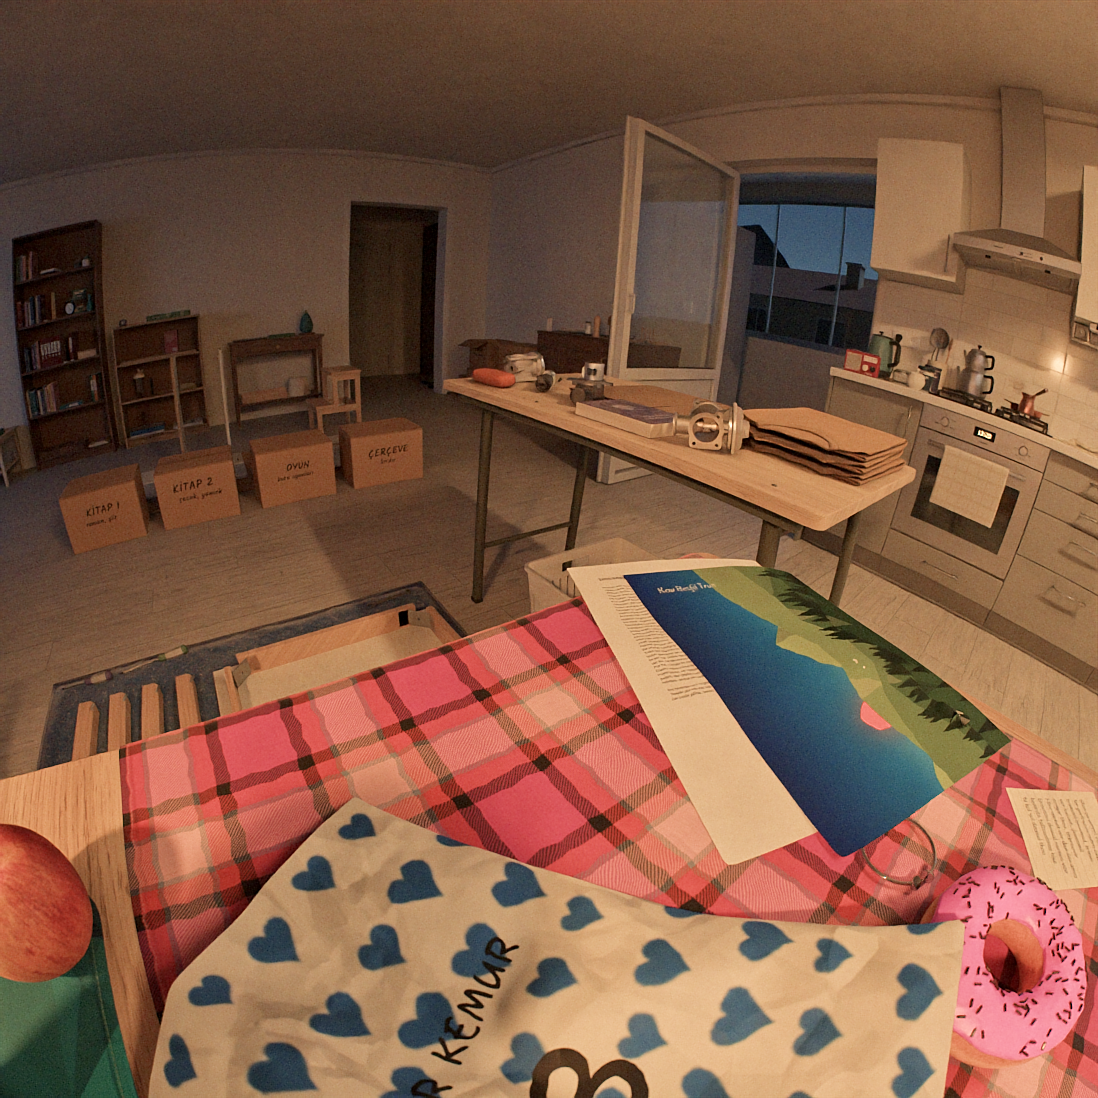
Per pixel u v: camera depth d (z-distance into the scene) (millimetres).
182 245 3133
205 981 105
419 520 2327
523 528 2316
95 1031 78
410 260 6180
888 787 230
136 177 2566
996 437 1465
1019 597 1484
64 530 1961
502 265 4811
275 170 3311
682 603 413
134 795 192
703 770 256
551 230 4094
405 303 6426
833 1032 105
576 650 352
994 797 211
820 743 268
